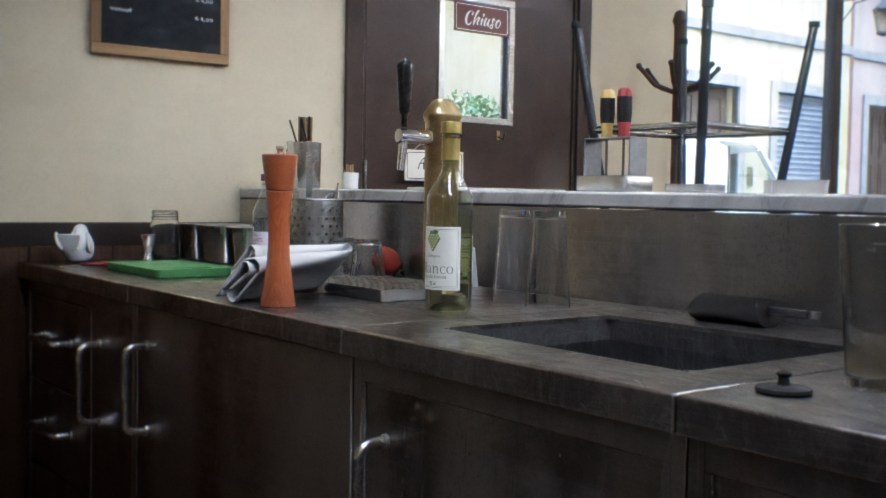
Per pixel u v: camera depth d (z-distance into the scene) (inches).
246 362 69.82
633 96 161.32
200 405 75.46
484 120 143.44
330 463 61.69
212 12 118.30
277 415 66.61
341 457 60.74
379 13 132.51
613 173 159.43
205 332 74.66
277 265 68.29
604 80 157.35
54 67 108.58
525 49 147.57
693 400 39.75
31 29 107.02
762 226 66.14
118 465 88.43
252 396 69.22
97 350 91.98
